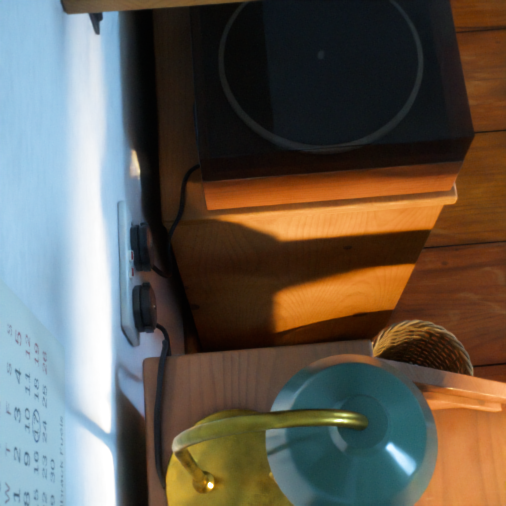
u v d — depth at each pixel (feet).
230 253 4.397
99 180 2.790
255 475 2.606
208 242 4.226
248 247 4.339
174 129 4.030
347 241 4.380
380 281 5.054
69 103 2.382
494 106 6.961
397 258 4.694
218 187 3.639
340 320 5.783
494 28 7.206
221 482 2.595
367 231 4.272
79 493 2.100
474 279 6.473
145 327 3.150
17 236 1.716
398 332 5.614
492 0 7.298
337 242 4.381
